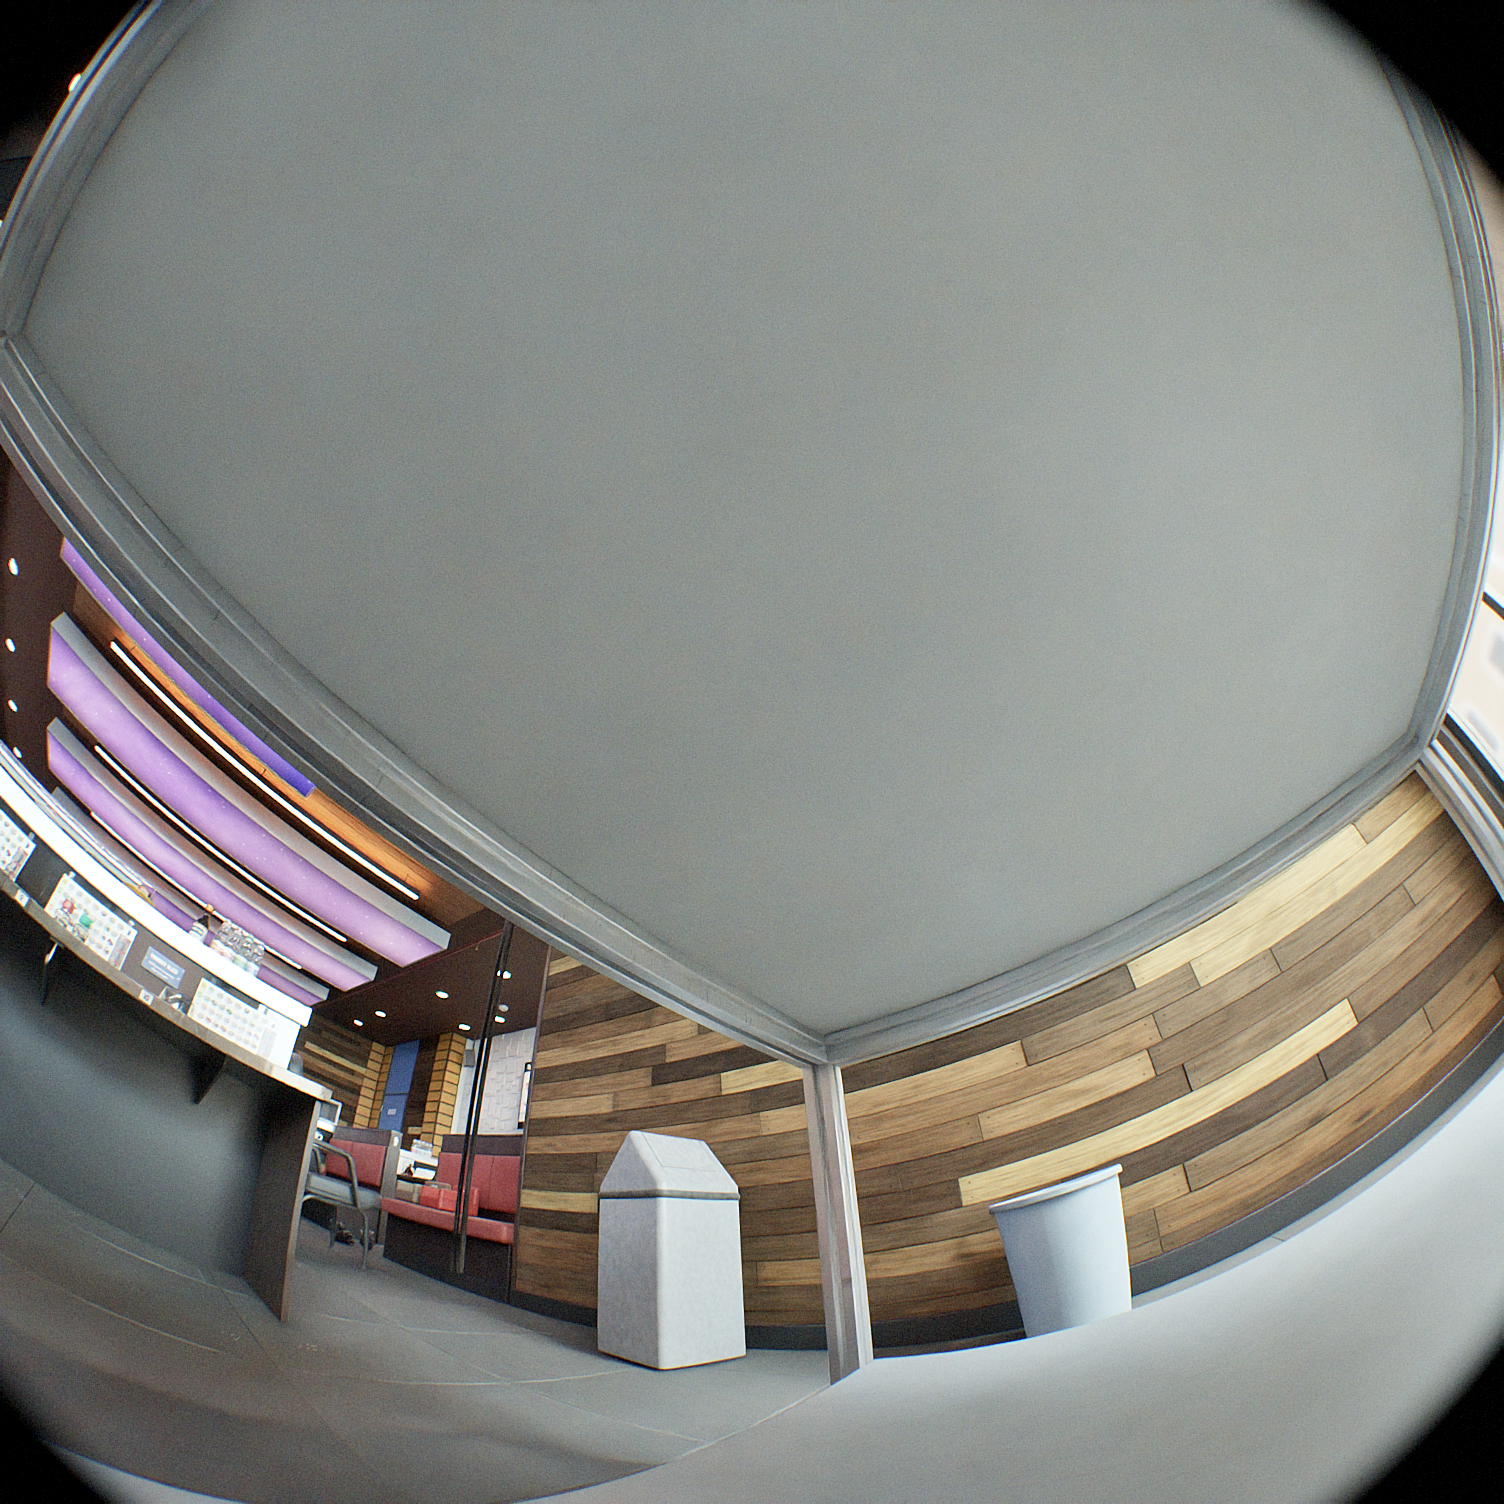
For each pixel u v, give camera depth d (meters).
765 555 0.321
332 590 0.310
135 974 0.974
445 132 0.129
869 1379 0.390
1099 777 0.466
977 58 0.101
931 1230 1.274
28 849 0.724
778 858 0.518
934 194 0.171
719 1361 1.064
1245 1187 0.780
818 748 0.427
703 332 0.231
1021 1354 0.344
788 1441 0.241
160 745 2.660
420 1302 1.315
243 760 3.030
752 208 0.183
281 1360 0.380
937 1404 0.272
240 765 3.001
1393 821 0.971
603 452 0.273
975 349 0.232
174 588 0.249
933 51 0.103
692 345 0.235
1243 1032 1.069
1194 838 0.555
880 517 0.305
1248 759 0.462
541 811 0.463
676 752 0.424
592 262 0.199
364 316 0.196
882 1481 0.149
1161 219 0.149
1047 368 0.235
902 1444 0.203
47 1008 0.627
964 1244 1.188
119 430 0.183
